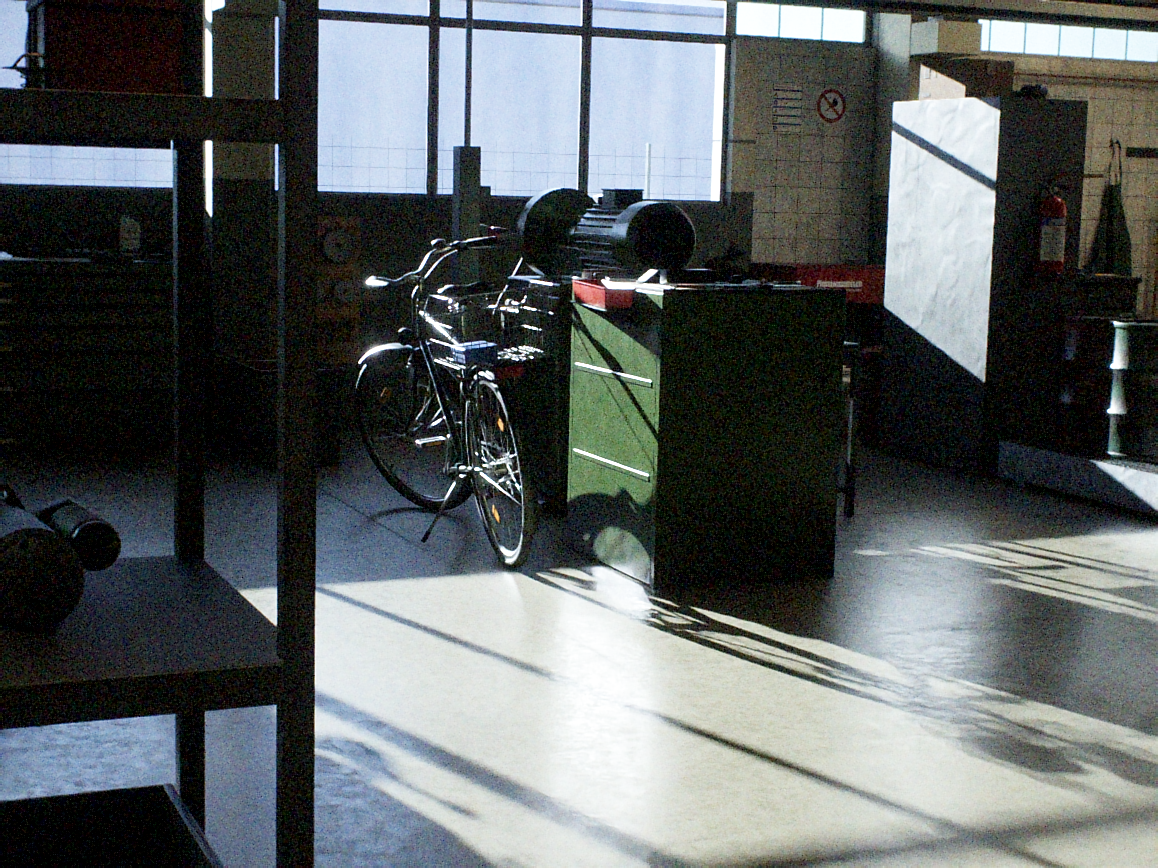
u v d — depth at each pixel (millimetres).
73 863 2445
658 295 6003
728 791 4063
